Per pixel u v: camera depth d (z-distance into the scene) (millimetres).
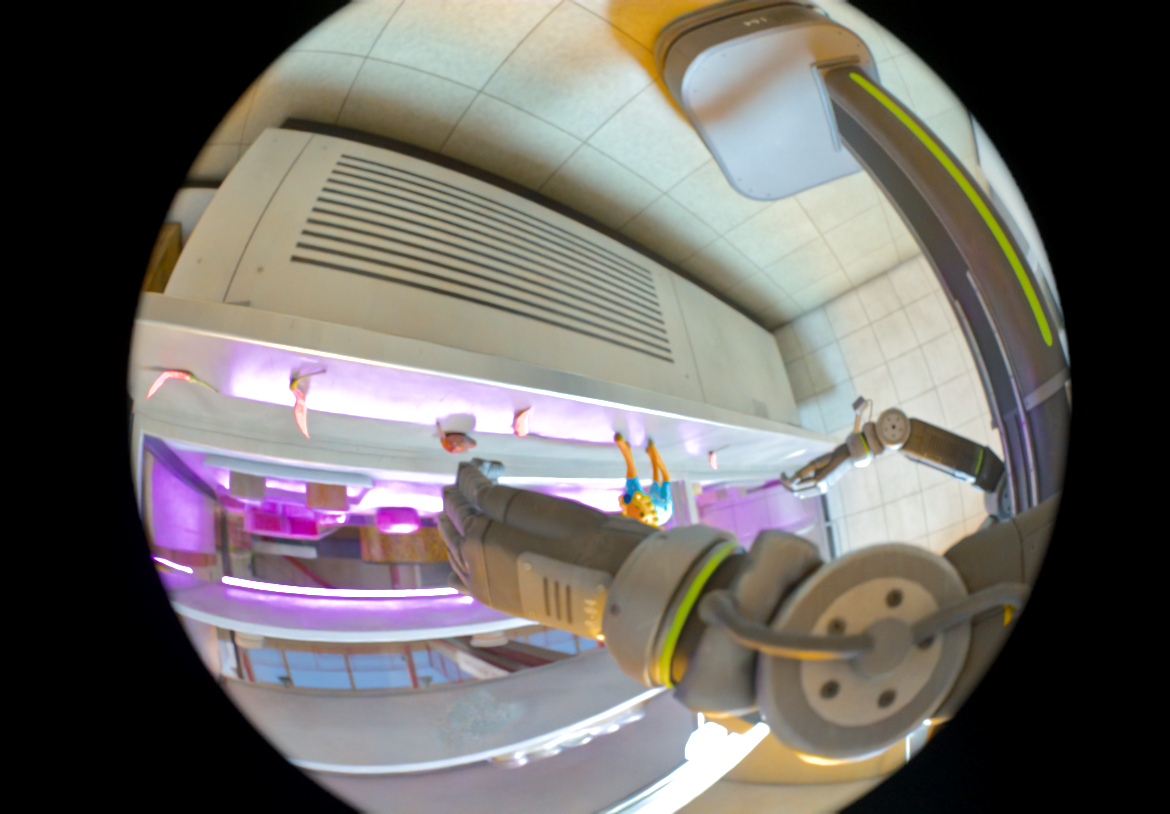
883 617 67
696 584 108
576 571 135
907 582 69
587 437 540
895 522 1291
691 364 1108
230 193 352
